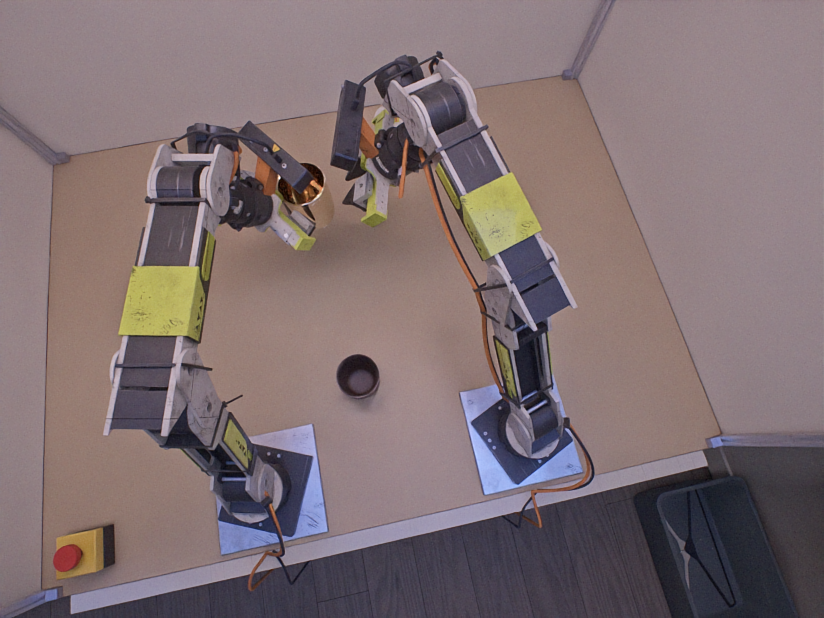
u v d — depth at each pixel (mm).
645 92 868
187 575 764
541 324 558
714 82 707
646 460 827
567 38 991
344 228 964
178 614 1428
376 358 879
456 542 1502
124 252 942
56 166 1004
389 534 787
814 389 641
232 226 608
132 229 958
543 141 1039
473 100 473
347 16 831
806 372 648
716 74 700
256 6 776
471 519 796
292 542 779
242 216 577
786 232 637
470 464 822
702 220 790
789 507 1282
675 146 819
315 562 1479
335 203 983
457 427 841
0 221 822
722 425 839
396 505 799
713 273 789
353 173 678
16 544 722
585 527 1521
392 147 565
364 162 598
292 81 948
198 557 770
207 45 827
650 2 807
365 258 944
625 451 832
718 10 673
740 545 1428
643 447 834
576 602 1452
